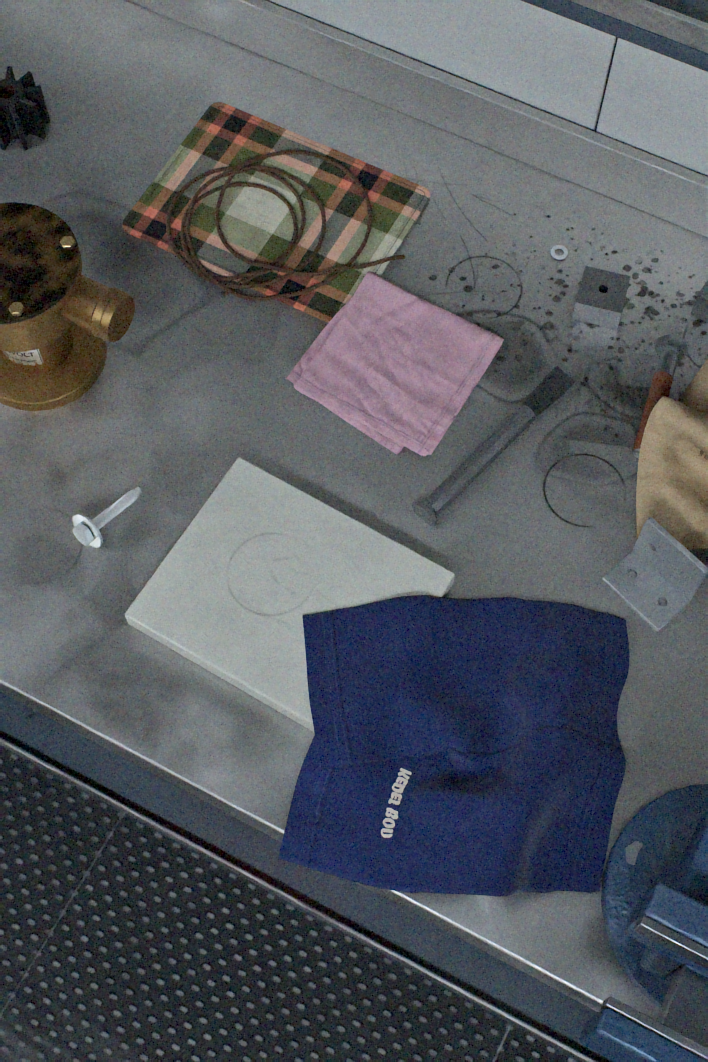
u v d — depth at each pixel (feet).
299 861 3.202
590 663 3.342
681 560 3.385
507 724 3.322
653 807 3.221
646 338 3.874
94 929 6.066
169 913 6.101
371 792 3.269
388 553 3.491
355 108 4.240
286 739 3.339
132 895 6.134
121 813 6.300
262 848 5.632
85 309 3.439
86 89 4.260
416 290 3.937
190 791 3.360
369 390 3.769
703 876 2.805
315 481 3.657
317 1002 5.942
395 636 3.366
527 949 3.126
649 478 3.606
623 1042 2.566
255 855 5.619
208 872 6.184
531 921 3.154
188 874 6.179
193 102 4.242
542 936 3.139
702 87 3.643
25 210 3.500
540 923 3.152
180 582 3.447
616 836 3.244
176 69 4.301
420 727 3.298
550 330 3.882
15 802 6.315
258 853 5.623
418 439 3.703
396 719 3.308
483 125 4.098
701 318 3.897
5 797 6.325
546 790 3.144
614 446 3.716
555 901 3.175
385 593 3.441
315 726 3.257
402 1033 5.890
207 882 6.164
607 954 3.123
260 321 3.883
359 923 5.504
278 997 5.949
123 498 3.584
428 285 3.946
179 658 3.428
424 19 3.934
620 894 3.121
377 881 3.176
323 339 3.838
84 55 4.323
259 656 3.362
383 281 3.900
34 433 3.711
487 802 3.130
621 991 3.088
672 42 3.019
